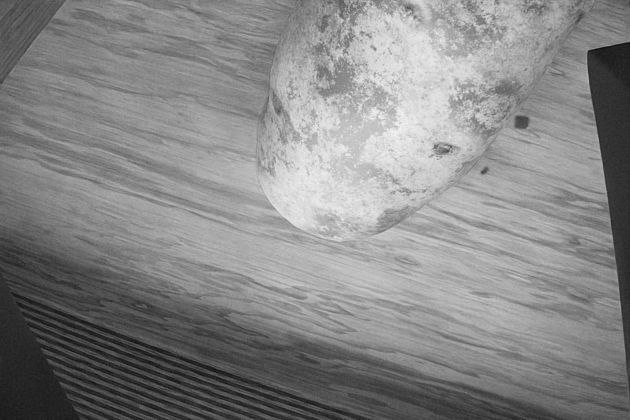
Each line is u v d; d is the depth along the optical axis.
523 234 0.196
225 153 0.207
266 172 0.176
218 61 0.195
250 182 0.209
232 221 0.217
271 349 0.234
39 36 0.205
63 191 0.227
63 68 0.208
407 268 0.209
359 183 0.163
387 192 0.164
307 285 0.220
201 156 0.209
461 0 0.137
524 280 0.202
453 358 0.219
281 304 0.226
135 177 0.218
